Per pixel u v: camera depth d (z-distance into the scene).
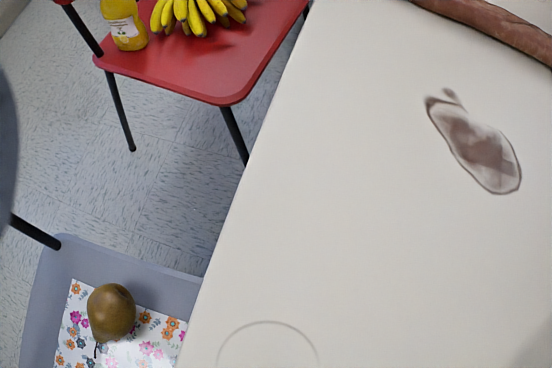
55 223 1.059
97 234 1.043
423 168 0.284
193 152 1.137
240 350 0.236
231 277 0.256
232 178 1.100
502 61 0.330
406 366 0.226
